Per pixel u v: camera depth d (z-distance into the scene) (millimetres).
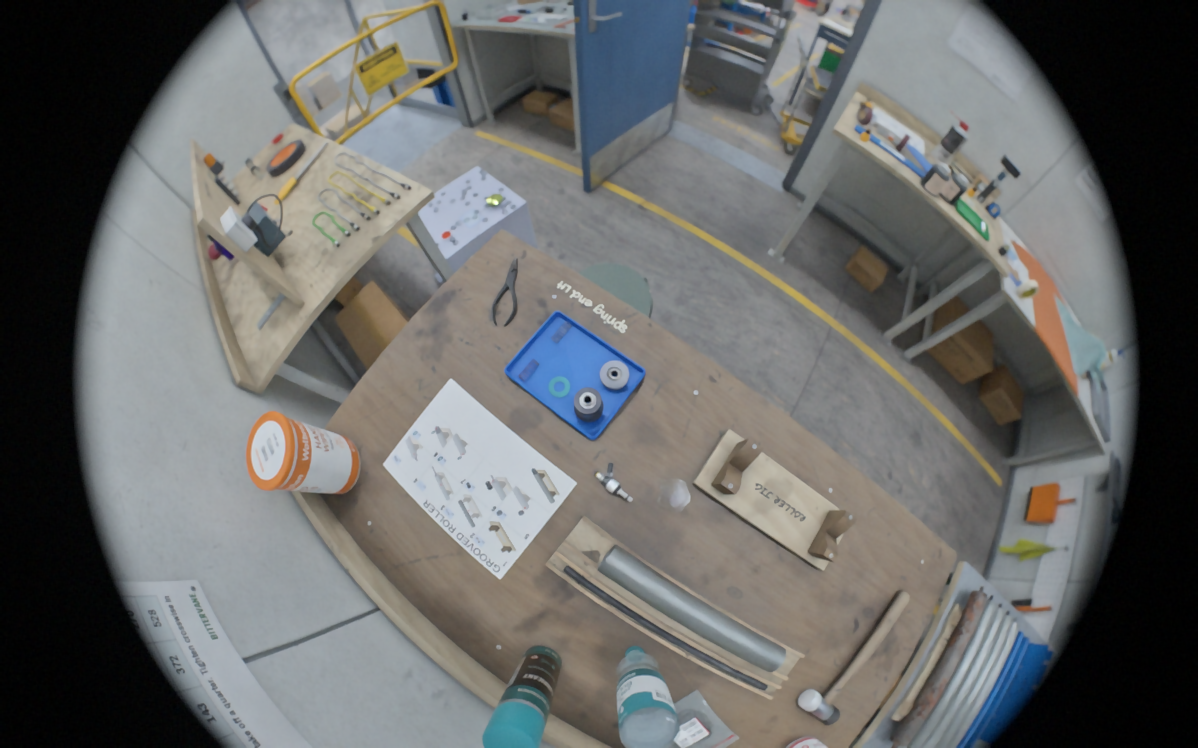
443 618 470
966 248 1273
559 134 2091
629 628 474
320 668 233
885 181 1403
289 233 756
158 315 354
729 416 588
